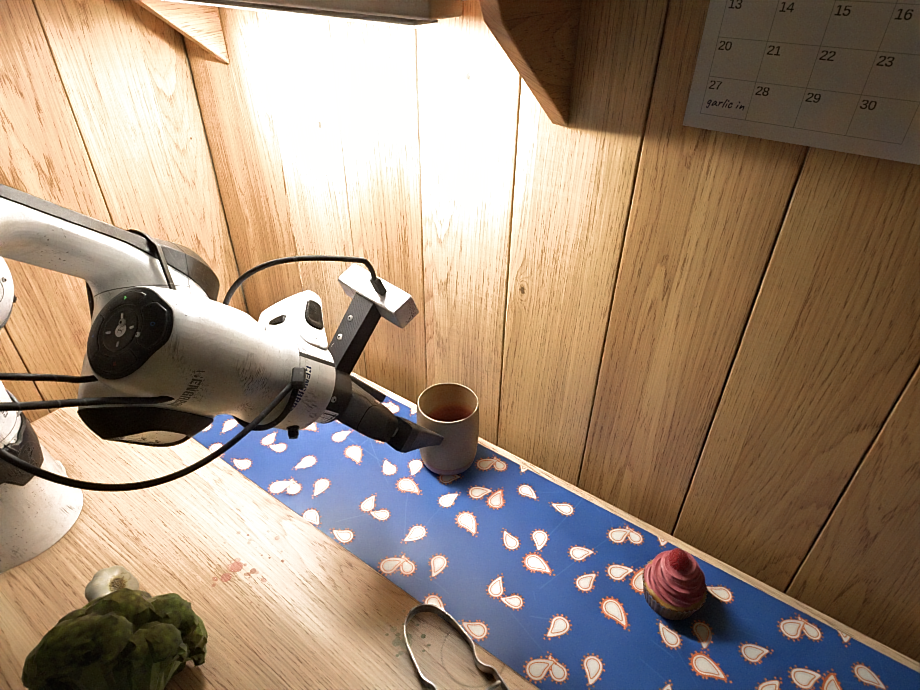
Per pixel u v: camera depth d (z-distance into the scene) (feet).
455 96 2.077
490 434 2.858
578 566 2.182
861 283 1.585
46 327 2.802
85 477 2.520
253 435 2.736
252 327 1.503
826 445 1.859
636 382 2.187
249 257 3.436
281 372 1.562
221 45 2.653
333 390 1.721
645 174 1.799
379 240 2.680
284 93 2.600
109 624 1.515
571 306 2.203
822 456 1.884
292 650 1.920
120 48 2.644
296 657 1.901
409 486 2.491
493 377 2.651
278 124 2.723
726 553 2.314
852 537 1.954
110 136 2.738
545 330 2.335
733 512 2.200
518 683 1.842
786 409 1.882
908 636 2.002
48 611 2.021
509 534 2.296
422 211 2.434
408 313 1.795
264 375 1.516
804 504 2.004
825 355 1.731
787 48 1.422
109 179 2.800
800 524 2.051
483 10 1.403
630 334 2.104
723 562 2.210
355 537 2.278
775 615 2.031
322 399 1.690
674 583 1.950
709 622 2.008
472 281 2.450
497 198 2.175
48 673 1.475
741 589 2.112
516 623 1.999
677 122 1.674
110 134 2.735
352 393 1.858
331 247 2.920
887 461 1.767
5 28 2.293
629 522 2.349
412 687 1.829
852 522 1.929
